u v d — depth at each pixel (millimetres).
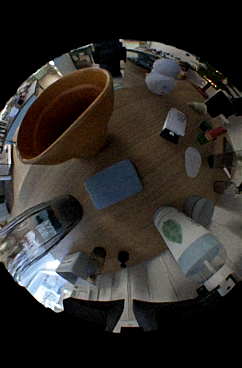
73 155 74
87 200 179
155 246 199
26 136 53
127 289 141
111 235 191
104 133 113
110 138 165
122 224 188
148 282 142
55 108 75
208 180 181
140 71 772
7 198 1011
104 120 66
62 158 66
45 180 171
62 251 199
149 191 180
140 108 157
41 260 325
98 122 60
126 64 697
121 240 193
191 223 94
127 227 189
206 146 170
